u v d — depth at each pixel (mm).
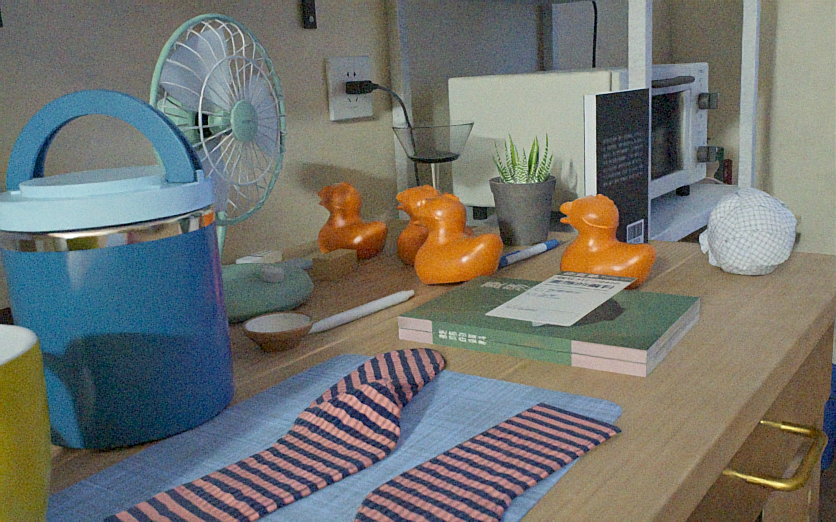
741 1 2012
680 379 568
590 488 431
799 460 880
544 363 613
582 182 1110
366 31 1174
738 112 2072
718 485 540
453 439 493
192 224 514
